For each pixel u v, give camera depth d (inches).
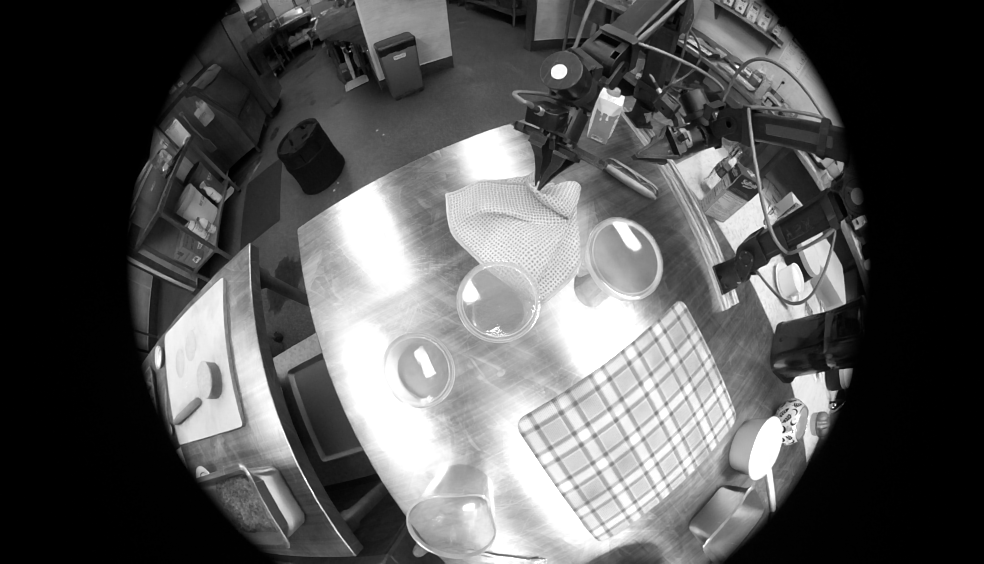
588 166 21.95
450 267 18.35
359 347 16.12
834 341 7.12
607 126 20.80
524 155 22.28
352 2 44.05
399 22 58.40
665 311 17.04
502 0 104.88
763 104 32.58
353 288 17.71
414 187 20.99
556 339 16.52
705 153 24.00
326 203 61.45
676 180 20.88
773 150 48.62
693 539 8.66
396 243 19.05
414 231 19.42
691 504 10.51
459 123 71.54
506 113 73.37
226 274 16.29
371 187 21.15
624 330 16.63
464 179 21.22
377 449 13.42
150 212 20.35
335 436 30.64
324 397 33.08
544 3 71.13
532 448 13.74
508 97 77.09
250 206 62.76
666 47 12.71
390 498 22.18
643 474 12.37
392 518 16.14
